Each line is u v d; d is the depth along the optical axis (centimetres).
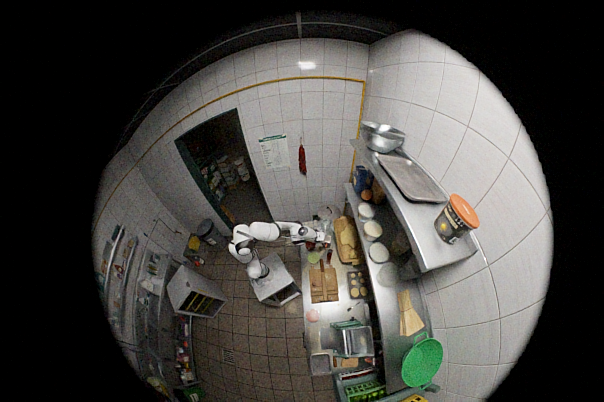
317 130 111.2
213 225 189.8
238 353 132.2
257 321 164.8
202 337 132.8
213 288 161.4
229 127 222.0
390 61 26.5
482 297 21.9
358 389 53.4
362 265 124.6
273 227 77.6
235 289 188.4
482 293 22.4
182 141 79.7
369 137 54.6
